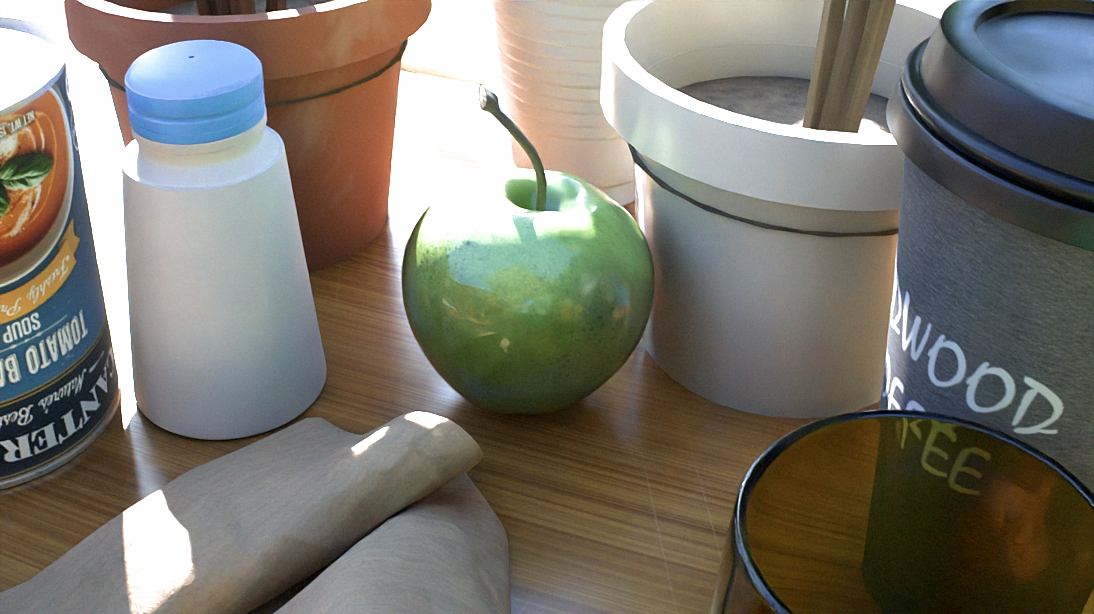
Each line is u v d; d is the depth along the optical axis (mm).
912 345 281
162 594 289
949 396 273
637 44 405
